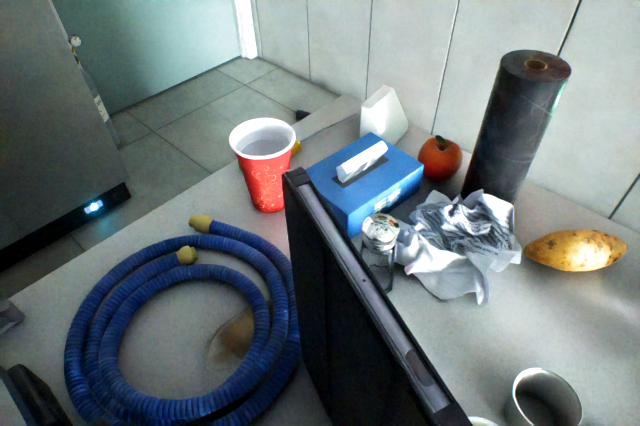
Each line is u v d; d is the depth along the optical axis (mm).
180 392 419
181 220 575
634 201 1580
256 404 394
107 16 2012
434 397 163
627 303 479
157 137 2134
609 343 447
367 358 205
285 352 427
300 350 436
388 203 562
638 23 1284
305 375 428
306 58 2398
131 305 468
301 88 2429
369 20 1959
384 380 191
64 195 1561
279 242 547
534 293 489
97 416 388
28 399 351
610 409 402
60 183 1528
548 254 487
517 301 483
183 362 440
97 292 480
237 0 2443
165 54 2321
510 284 498
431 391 164
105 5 1982
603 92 1453
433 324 465
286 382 424
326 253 218
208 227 543
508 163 498
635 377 422
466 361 436
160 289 492
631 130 1457
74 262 530
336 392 314
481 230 524
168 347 451
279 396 415
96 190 1647
